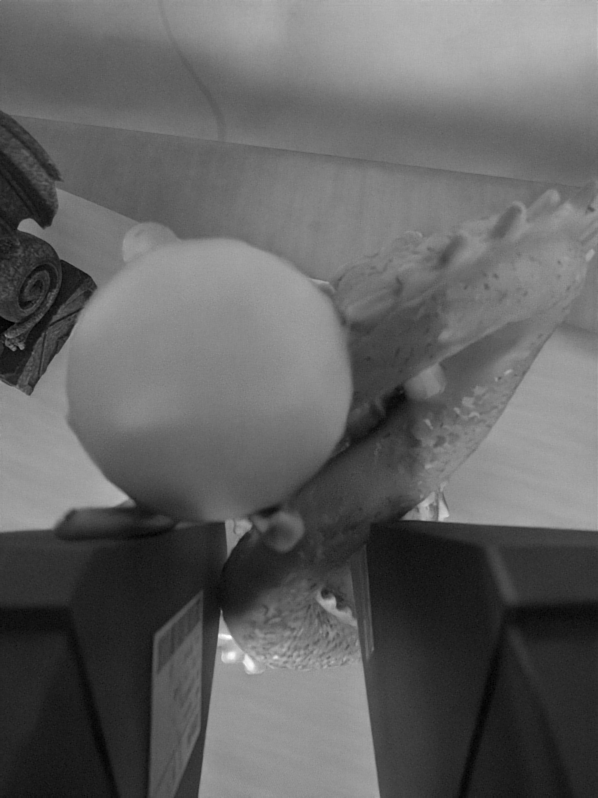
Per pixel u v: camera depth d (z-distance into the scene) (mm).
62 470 178
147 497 51
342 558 99
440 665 54
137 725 54
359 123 284
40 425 182
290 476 51
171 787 68
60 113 308
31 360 177
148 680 58
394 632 77
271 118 290
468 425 100
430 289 68
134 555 53
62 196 205
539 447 181
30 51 272
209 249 51
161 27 250
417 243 73
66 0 244
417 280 63
